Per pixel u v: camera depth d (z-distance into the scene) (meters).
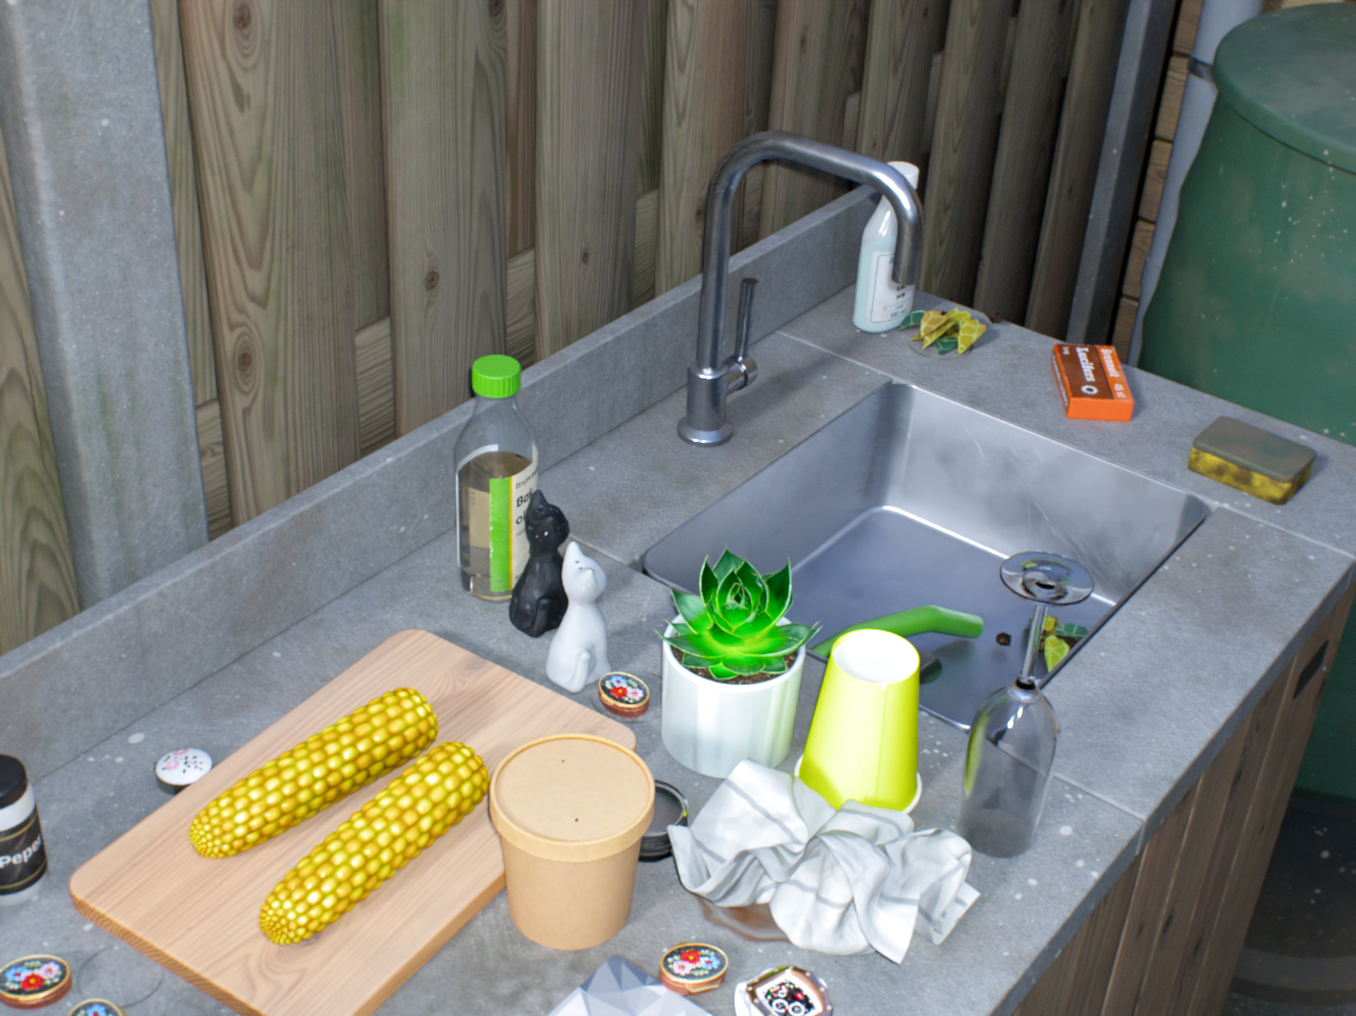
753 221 1.902
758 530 1.647
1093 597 1.723
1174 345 2.044
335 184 1.357
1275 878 2.271
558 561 1.375
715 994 1.106
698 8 1.650
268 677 1.338
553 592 1.382
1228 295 1.938
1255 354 1.920
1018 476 1.721
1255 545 1.551
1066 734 1.329
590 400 1.608
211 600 1.304
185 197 1.286
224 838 1.134
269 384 1.380
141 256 1.198
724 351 1.768
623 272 1.711
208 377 1.370
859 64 1.991
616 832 1.075
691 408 1.635
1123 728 1.338
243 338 1.339
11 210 1.134
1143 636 1.434
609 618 1.419
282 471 1.428
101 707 1.254
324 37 1.293
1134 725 1.341
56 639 1.204
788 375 1.760
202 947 1.094
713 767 1.263
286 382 1.394
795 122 1.864
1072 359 1.769
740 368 1.653
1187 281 2.012
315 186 1.341
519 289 1.618
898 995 1.113
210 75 1.222
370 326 1.487
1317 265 1.836
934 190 2.192
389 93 1.374
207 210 1.271
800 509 1.702
